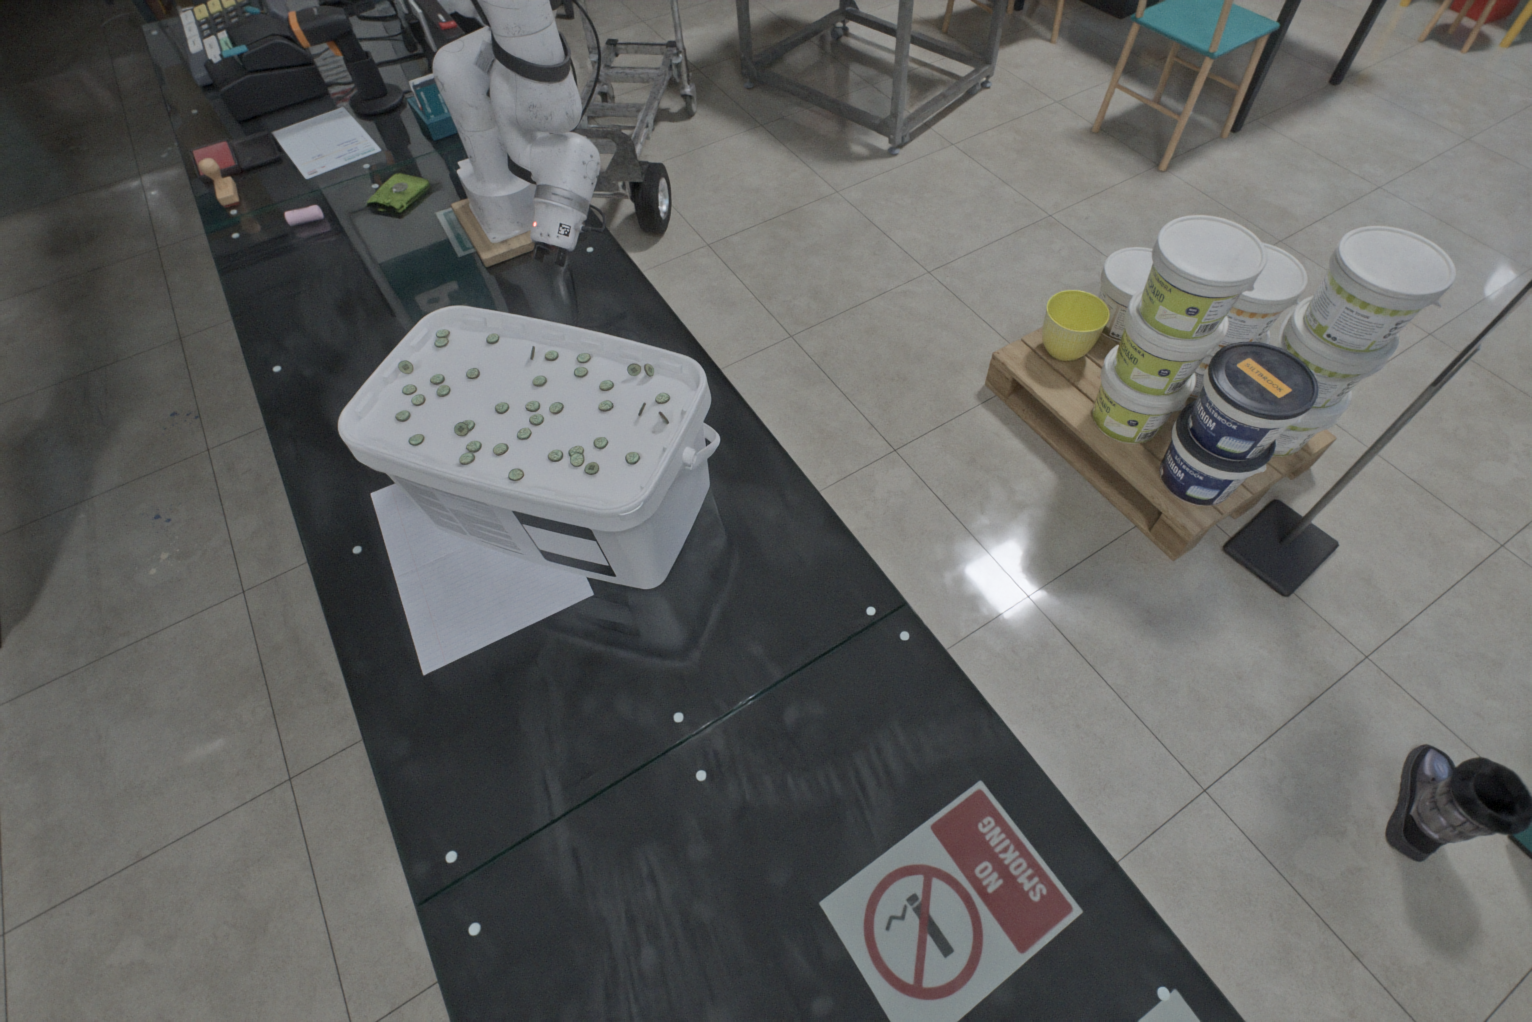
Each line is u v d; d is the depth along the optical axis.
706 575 0.970
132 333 2.732
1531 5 3.508
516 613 0.934
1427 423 2.378
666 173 2.904
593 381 0.893
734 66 3.710
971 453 2.349
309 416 1.135
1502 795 1.566
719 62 3.735
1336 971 1.574
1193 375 2.050
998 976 0.720
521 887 0.772
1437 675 1.923
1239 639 1.988
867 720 0.860
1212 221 1.795
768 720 0.863
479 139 1.204
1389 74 3.542
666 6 4.084
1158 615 2.031
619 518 0.780
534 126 1.047
